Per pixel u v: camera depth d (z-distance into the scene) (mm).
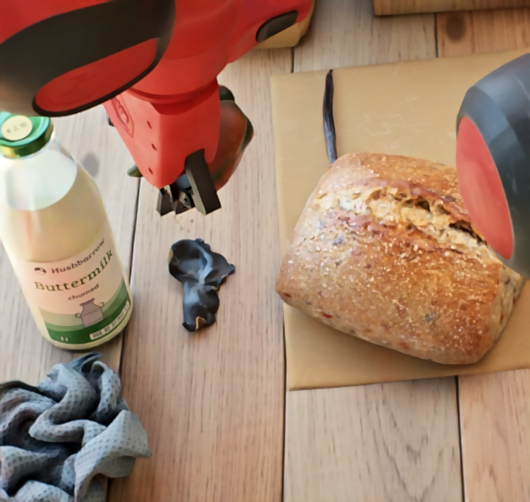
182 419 1194
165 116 894
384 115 1370
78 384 1178
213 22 816
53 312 1192
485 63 1398
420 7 1442
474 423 1163
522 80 642
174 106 895
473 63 1400
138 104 910
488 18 1435
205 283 1264
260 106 1396
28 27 719
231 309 1256
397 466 1147
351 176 1215
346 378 1200
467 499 1123
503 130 634
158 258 1298
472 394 1179
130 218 1329
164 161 936
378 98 1384
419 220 1163
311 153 1352
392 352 1211
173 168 949
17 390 1193
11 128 1062
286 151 1357
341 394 1192
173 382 1217
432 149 1340
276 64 1428
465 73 1393
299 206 1316
